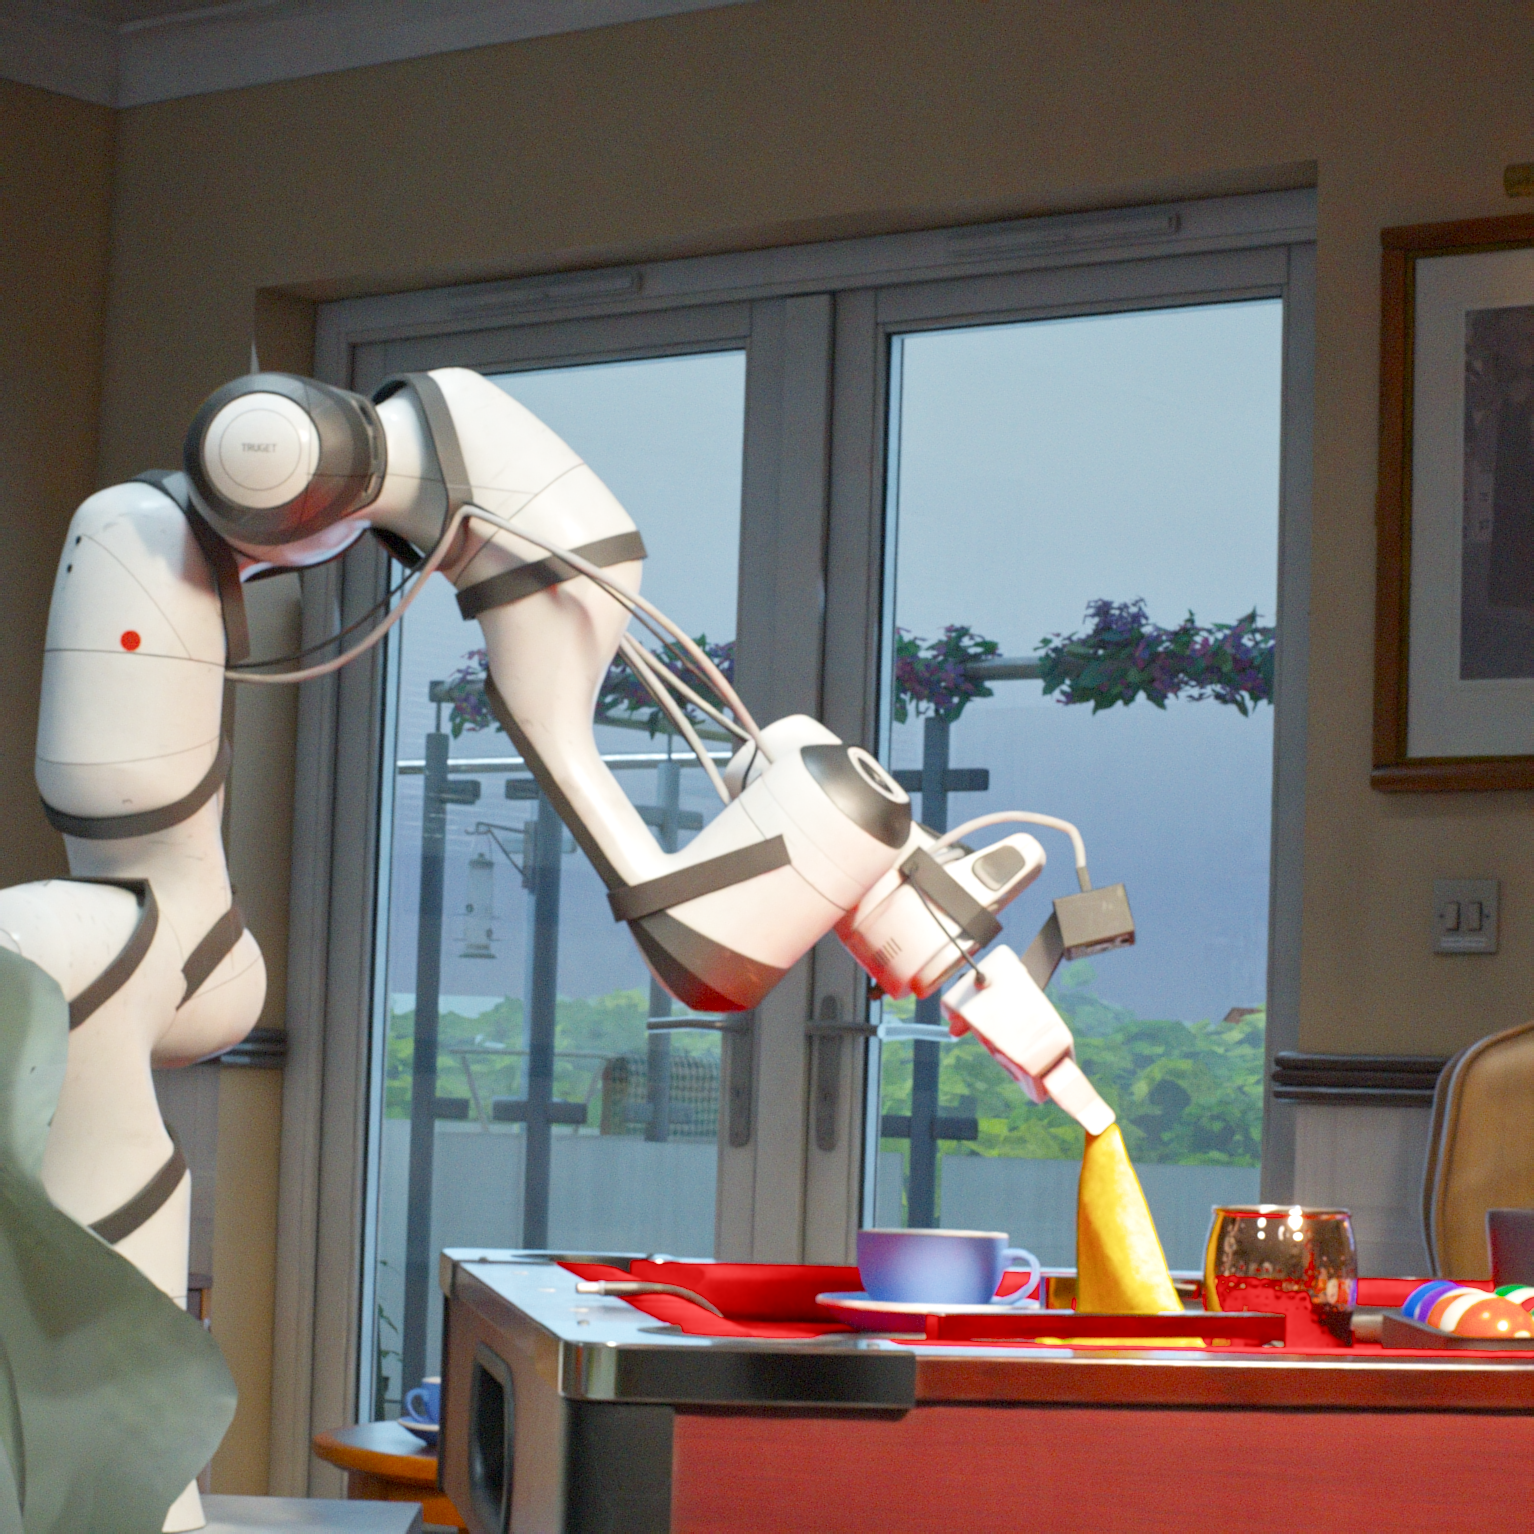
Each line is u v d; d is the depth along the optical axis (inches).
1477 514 193.90
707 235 225.10
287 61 243.56
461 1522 168.85
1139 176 207.26
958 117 214.30
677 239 226.44
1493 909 191.96
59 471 248.68
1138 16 208.00
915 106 216.03
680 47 225.97
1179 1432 76.91
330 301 247.93
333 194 240.98
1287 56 202.51
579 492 98.64
